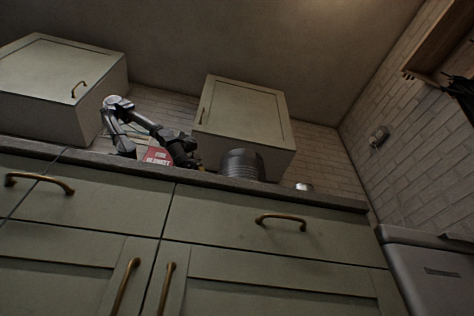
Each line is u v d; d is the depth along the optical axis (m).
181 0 1.526
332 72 1.837
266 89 1.777
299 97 2.005
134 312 0.416
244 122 1.417
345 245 0.622
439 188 1.176
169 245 0.513
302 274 0.538
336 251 0.602
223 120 1.381
